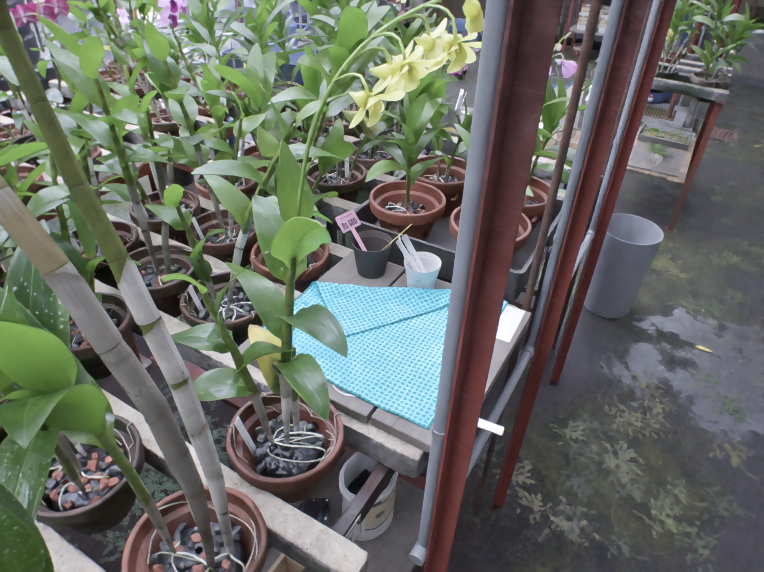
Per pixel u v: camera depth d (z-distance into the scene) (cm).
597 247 165.7
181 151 135.2
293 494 80.0
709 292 250.8
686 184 279.5
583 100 481.8
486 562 147.1
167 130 183.9
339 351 56.5
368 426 85.4
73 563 66.5
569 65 96.5
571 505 161.4
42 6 167.4
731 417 190.0
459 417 65.1
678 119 448.3
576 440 180.9
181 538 69.5
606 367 209.4
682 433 184.0
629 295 225.4
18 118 160.6
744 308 241.6
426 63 44.1
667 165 294.2
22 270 54.1
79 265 92.1
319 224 49.3
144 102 111.6
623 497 163.8
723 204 324.4
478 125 42.3
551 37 38.1
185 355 102.4
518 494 164.2
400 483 127.9
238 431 82.7
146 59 121.3
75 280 37.8
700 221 306.3
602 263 221.7
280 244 56.5
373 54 119.2
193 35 215.0
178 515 71.8
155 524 63.2
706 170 364.9
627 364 210.9
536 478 168.8
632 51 82.0
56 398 41.6
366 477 116.9
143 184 326.8
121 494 72.7
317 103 78.9
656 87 263.5
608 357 213.9
